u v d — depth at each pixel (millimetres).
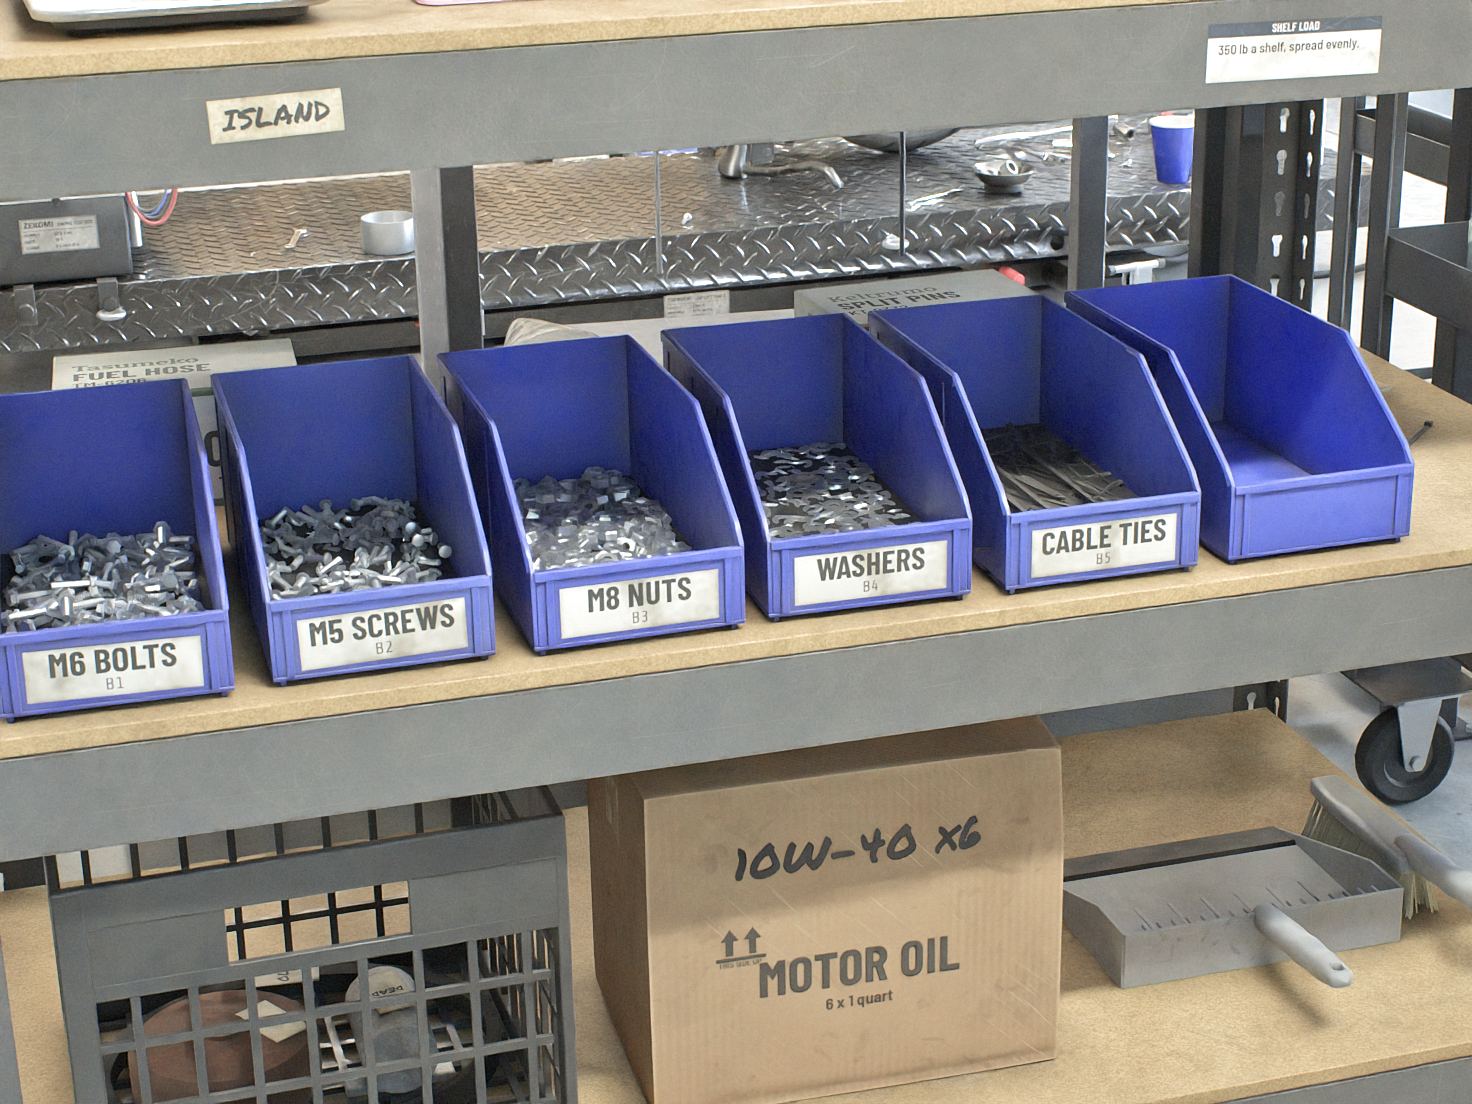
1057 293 4357
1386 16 1611
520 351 1830
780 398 1902
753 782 1761
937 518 1731
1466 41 1633
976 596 1699
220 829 1569
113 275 3799
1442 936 2064
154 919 1611
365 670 1587
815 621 1663
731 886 1781
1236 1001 1976
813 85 1519
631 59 1483
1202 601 1717
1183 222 4251
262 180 1445
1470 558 1769
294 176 1450
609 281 4003
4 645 1512
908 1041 1861
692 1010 1807
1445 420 2035
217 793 1561
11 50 1408
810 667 1648
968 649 1677
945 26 1530
